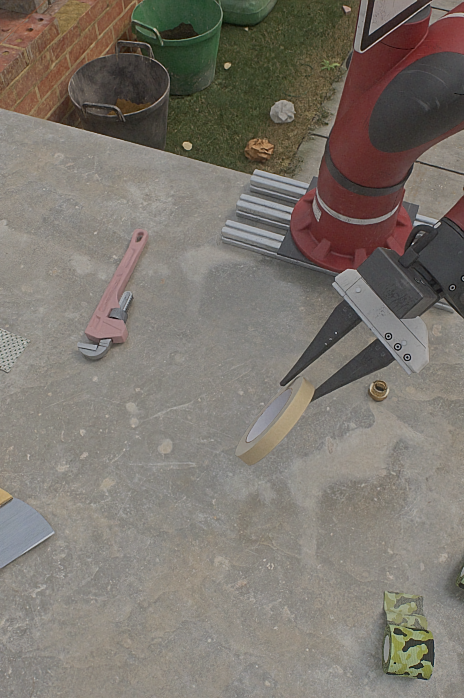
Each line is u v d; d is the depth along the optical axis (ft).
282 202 3.739
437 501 2.754
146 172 3.885
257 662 2.412
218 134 8.507
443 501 2.754
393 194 2.980
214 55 8.695
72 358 3.161
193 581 2.578
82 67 7.770
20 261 3.506
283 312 3.307
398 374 3.102
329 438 2.920
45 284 3.416
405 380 3.083
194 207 3.720
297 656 2.422
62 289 3.397
